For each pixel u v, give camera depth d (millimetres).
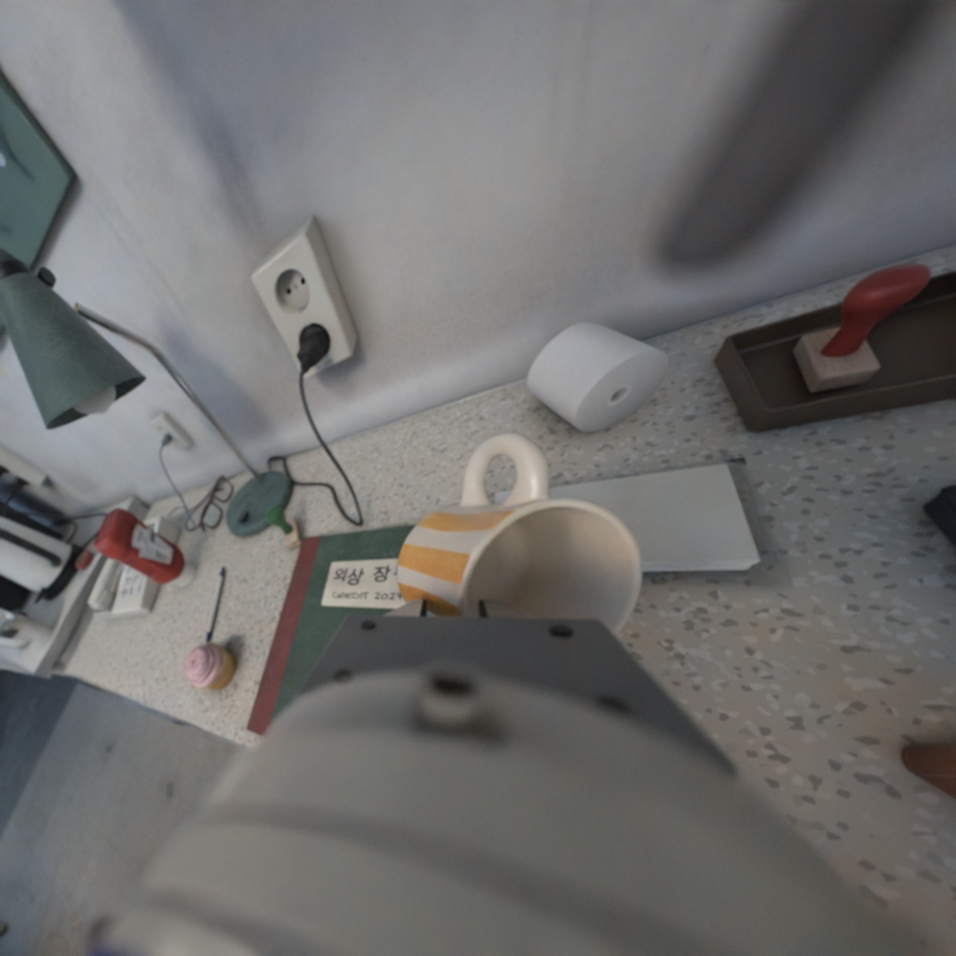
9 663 1220
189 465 690
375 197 275
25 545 706
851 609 172
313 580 384
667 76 194
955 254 212
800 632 178
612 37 188
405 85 222
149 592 600
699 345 280
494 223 271
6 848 1753
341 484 466
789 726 166
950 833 131
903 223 215
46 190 316
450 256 297
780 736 166
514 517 130
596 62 196
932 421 185
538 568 192
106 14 224
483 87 215
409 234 291
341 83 228
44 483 945
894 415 195
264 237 319
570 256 276
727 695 183
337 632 133
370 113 237
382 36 207
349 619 143
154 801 1329
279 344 411
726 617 197
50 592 811
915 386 183
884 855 137
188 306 397
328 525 440
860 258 234
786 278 253
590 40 191
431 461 391
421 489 380
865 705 156
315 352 341
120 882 1234
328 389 451
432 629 120
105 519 489
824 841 146
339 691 54
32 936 1353
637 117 209
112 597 651
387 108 233
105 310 427
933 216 209
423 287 323
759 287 262
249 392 488
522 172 243
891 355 205
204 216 315
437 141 240
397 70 217
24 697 2578
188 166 286
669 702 68
